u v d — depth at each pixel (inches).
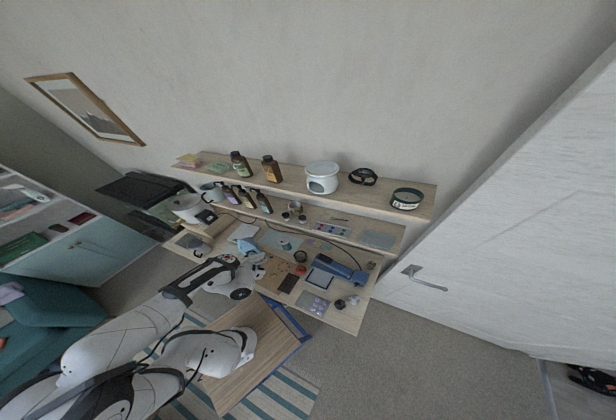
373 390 44.08
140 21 18.50
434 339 50.32
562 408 39.56
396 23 11.97
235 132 26.73
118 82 27.62
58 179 60.00
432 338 50.53
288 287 36.62
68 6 20.25
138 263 78.47
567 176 10.93
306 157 25.33
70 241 58.87
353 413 41.64
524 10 9.82
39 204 53.46
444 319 47.29
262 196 30.06
